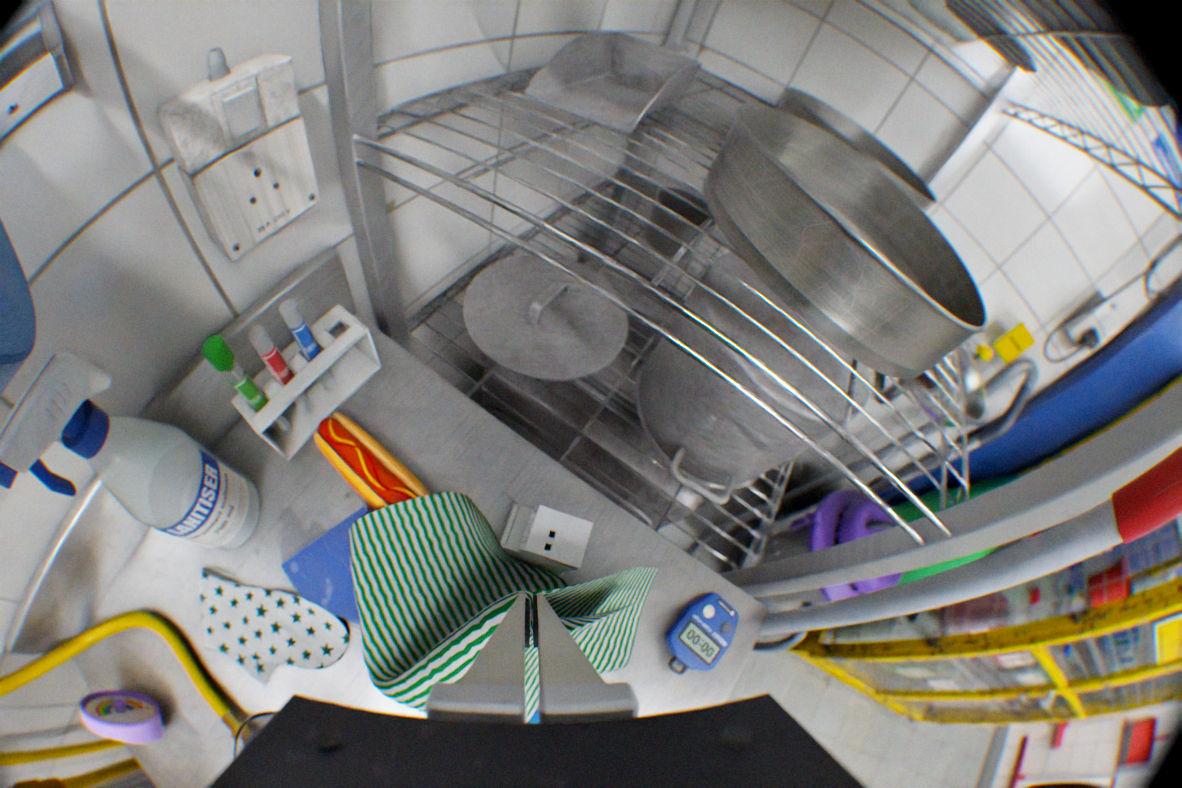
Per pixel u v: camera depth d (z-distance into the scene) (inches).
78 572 7.02
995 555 5.40
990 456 27.96
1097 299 12.28
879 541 10.57
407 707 10.71
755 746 2.35
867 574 11.00
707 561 51.64
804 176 13.81
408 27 8.99
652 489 28.42
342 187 12.31
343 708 2.70
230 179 6.99
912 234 12.21
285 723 2.26
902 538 9.58
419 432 15.15
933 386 19.00
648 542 15.03
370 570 11.49
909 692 34.25
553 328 22.66
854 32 14.95
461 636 7.99
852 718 43.32
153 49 3.21
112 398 7.69
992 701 46.00
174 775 6.44
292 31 6.10
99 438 5.27
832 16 14.94
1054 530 3.93
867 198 13.22
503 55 13.45
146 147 4.96
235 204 7.64
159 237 6.95
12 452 2.83
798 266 8.78
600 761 2.39
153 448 7.02
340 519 13.04
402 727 2.62
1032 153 11.40
